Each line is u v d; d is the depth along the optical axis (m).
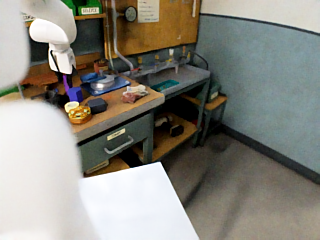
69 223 0.120
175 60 1.742
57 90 0.826
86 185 0.398
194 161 1.596
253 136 1.671
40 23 0.477
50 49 0.627
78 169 0.127
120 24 1.152
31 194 0.089
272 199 1.194
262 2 1.219
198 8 1.608
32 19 0.677
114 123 0.665
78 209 0.134
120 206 0.355
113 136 0.718
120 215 0.337
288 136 1.390
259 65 1.423
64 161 0.107
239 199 1.232
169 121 1.681
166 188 0.394
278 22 1.185
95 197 0.371
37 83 0.826
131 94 0.752
